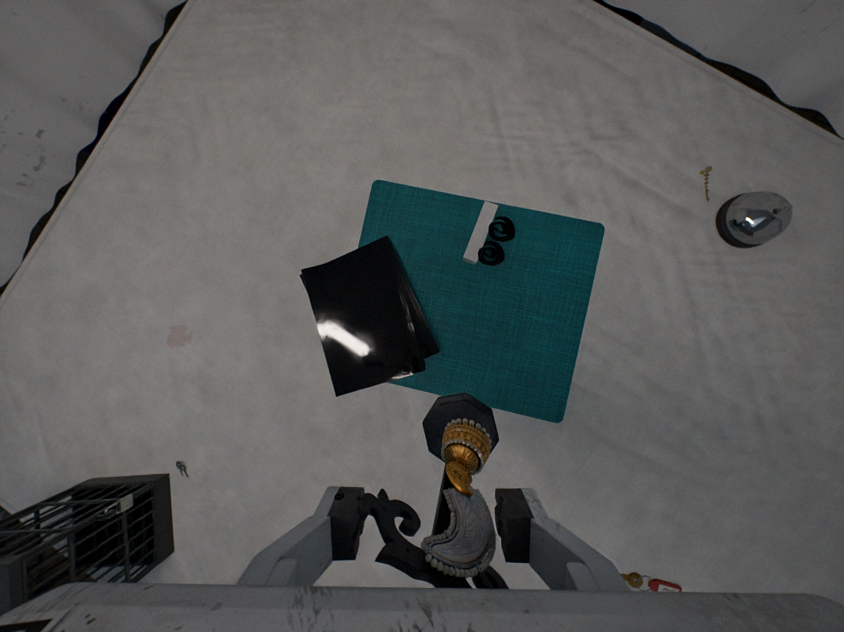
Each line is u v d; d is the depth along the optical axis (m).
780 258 0.456
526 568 0.469
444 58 0.494
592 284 0.470
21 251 0.527
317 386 0.495
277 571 0.081
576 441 0.468
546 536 0.094
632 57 0.475
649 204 0.469
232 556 0.497
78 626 0.062
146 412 0.511
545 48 0.484
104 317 0.520
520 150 0.483
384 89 0.498
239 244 0.508
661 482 0.459
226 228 0.510
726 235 0.450
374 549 0.483
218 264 0.509
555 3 0.485
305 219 0.502
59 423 0.520
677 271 0.465
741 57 0.452
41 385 0.524
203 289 0.510
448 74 0.493
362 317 0.463
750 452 0.453
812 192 0.455
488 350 0.477
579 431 0.468
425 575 0.093
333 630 0.061
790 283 0.454
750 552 0.450
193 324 0.510
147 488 0.469
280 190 0.505
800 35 0.402
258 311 0.503
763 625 0.061
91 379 0.519
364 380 0.458
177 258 0.514
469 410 0.213
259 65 0.512
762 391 0.454
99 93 0.509
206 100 0.517
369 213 0.494
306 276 0.462
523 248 0.478
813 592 0.443
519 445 0.473
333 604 0.066
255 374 0.501
